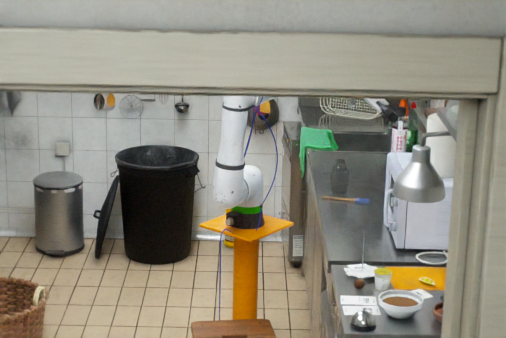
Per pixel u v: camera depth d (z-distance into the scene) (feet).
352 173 16.734
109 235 21.859
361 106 21.068
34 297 15.972
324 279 15.000
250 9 3.708
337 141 19.359
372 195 15.686
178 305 18.677
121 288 19.359
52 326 17.761
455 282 4.137
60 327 17.732
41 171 21.509
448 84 3.733
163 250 20.344
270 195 21.642
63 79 3.731
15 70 3.722
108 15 3.715
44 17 3.718
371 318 11.250
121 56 3.707
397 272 12.803
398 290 11.814
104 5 3.706
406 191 11.818
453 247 4.160
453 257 4.156
